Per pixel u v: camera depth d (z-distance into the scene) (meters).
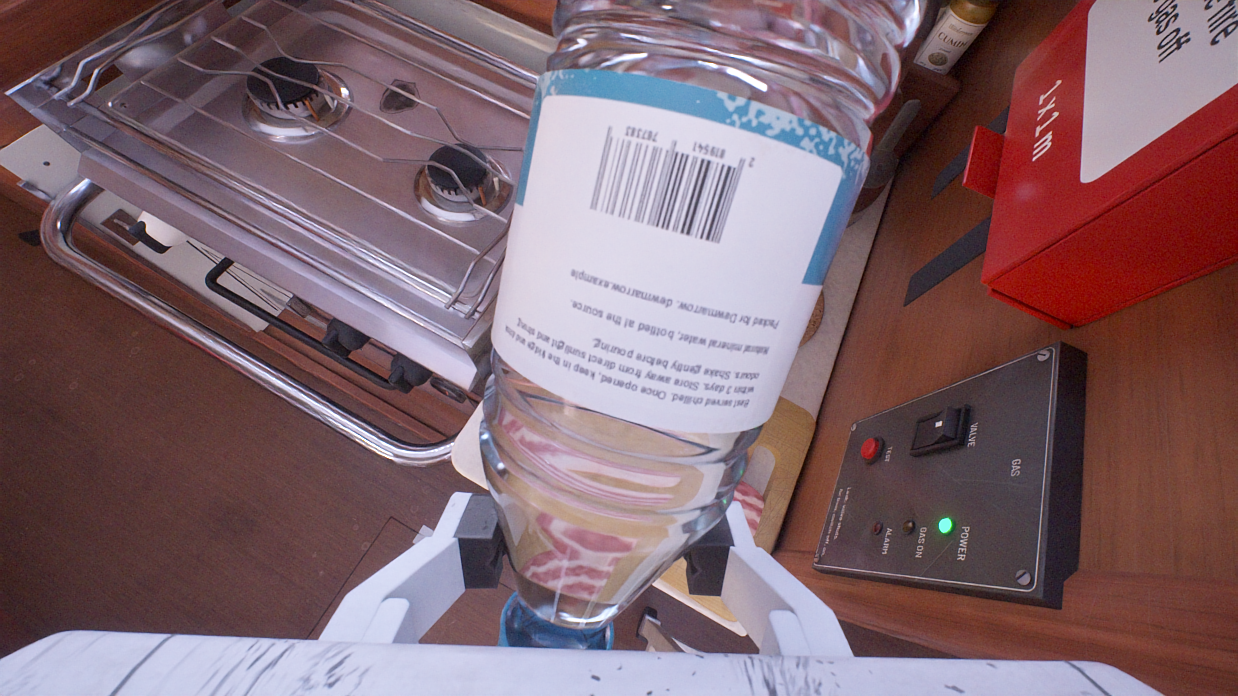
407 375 0.464
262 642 0.075
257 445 1.141
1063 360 0.179
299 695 0.067
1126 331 0.171
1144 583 0.125
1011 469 0.175
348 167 0.532
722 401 0.074
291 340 0.890
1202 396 0.137
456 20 0.680
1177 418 0.141
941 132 0.471
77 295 1.254
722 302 0.067
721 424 0.076
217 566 1.028
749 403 0.078
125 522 1.045
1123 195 0.145
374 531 1.089
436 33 0.584
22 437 1.095
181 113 0.538
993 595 0.160
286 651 0.073
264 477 1.113
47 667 0.069
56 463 1.080
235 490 1.095
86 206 0.539
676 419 0.073
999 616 0.159
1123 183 0.147
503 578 1.075
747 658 0.075
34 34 0.457
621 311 0.068
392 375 0.457
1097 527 0.147
